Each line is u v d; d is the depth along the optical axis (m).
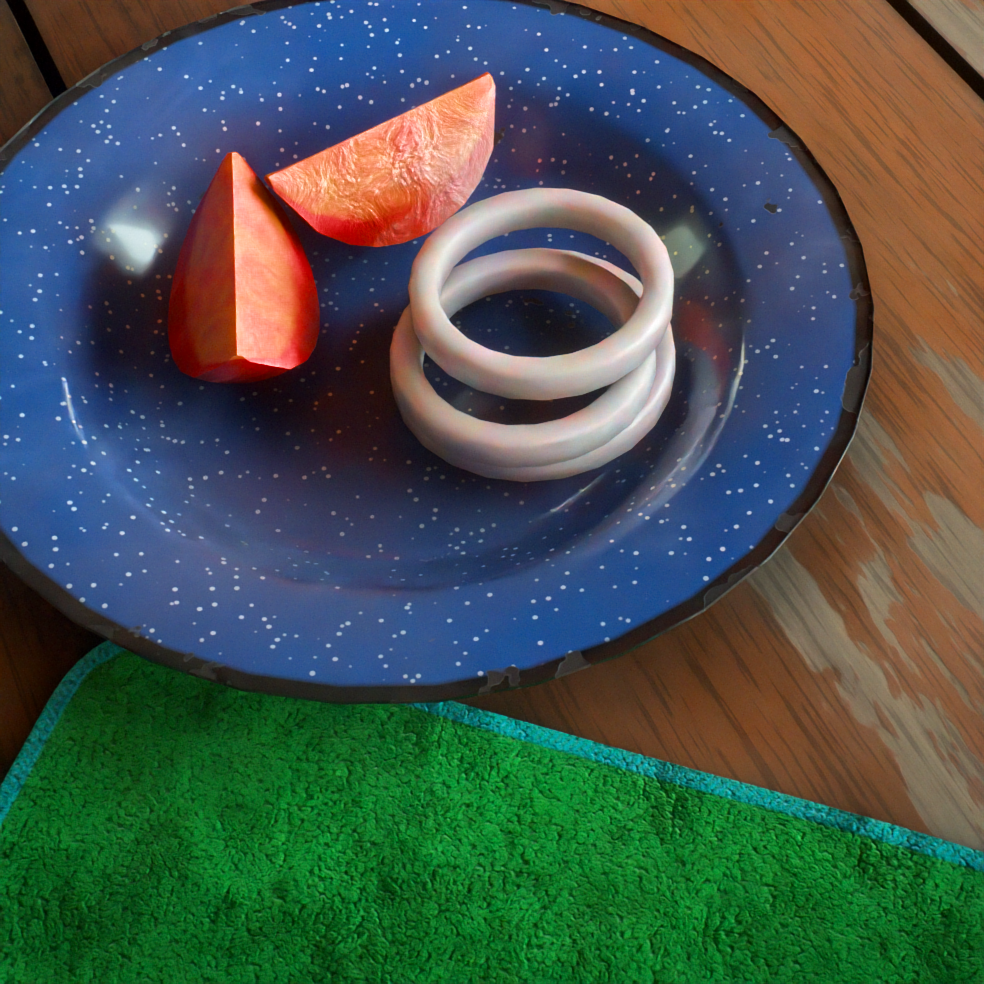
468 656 0.352
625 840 0.347
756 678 0.372
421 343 0.401
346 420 0.412
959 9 0.511
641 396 0.393
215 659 0.351
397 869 0.342
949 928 0.335
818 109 0.484
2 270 0.419
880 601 0.384
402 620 0.361
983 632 0.380
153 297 0.435
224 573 0.369
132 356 0.422
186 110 0.458
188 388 0.418
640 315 0.394
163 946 0.332
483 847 0.345
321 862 0.342
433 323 0.395
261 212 0.422
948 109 0.485
